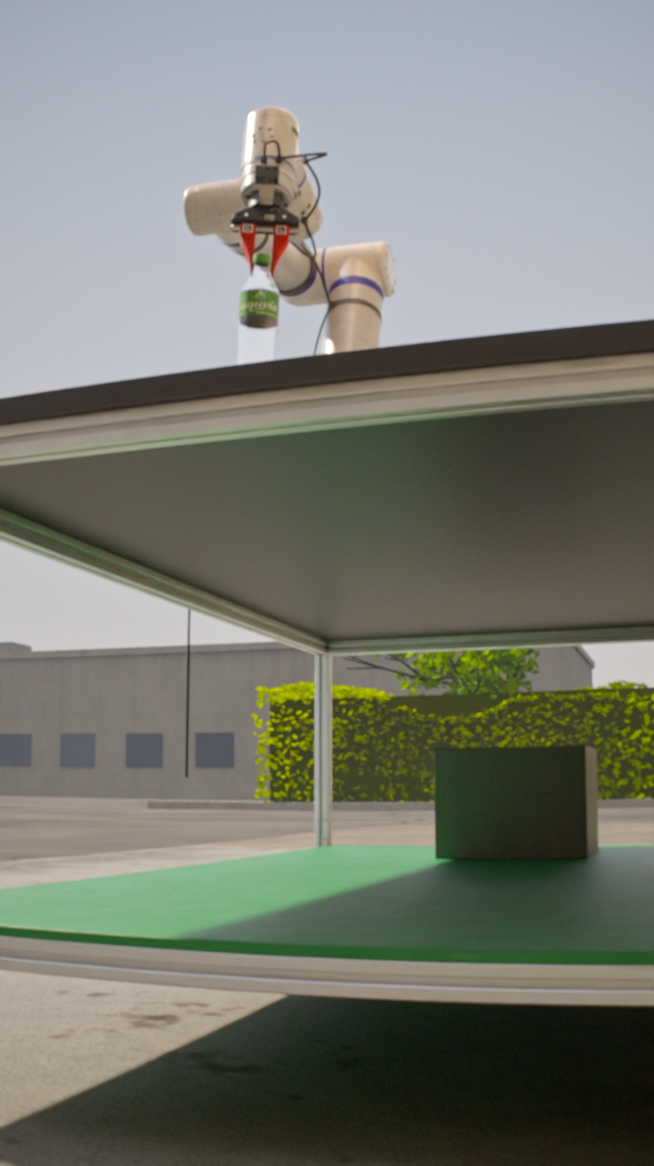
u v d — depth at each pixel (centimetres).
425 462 138.6
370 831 1024.7
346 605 244.9
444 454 135.2
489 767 231.4
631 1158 103.3
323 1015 180.5
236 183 207.8
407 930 112.7
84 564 182.0
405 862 221.5
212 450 133.4
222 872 194.0
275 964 103.0
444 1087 133.8
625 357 102.9
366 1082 136.8
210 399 115.2
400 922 119.8
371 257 257.5
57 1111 120.6
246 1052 153.3
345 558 195.7
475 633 288.9
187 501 156.9
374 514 164.7
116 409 118.5
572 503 158.1
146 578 204.4
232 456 135.9
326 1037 163.6
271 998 195.7
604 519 167.4
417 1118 120.4
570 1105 123.6
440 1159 105.7
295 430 114.7
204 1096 129.5
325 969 101.5
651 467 140.0
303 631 284.2
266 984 102.9
